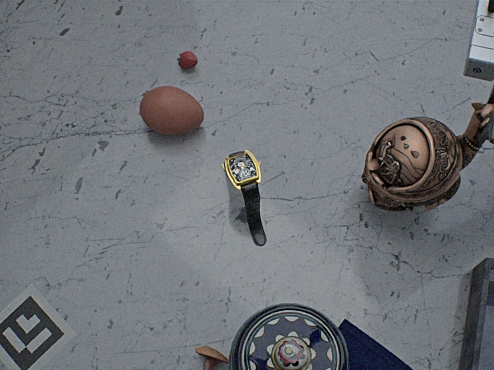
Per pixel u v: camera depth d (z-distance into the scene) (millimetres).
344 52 785
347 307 643
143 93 759
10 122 743
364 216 687
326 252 669
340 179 707
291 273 660
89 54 786
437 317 637
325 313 640
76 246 673
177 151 724
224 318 639
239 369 544
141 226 683
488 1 463
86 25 808
